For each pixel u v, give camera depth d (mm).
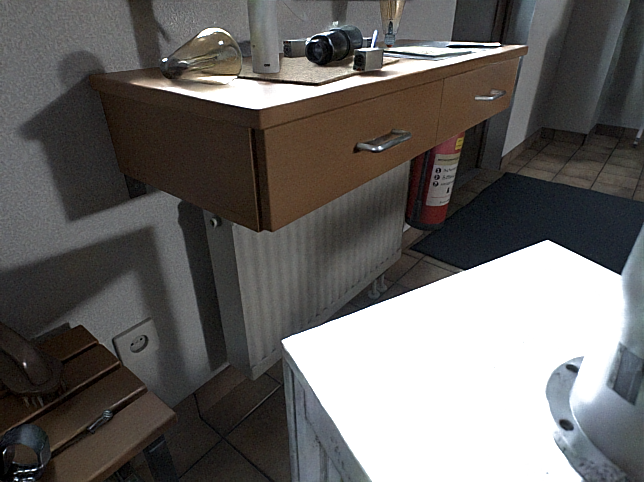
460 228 1895
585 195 2222
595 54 2787
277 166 465
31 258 621
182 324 903
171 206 786
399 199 1288
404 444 263
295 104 439
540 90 2777
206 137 492
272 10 547
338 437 274
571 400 276
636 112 3085
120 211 709
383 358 327
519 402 290
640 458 227
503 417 280
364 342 342
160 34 668
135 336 801
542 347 337
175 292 859
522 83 2387
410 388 301
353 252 1169
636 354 216
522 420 278
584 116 2966
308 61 707
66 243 655
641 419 220
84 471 467
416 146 731
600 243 1775
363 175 619
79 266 683
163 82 541
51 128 588
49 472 466
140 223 746
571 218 1984
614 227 1903
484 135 2484
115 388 568
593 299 392
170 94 487
